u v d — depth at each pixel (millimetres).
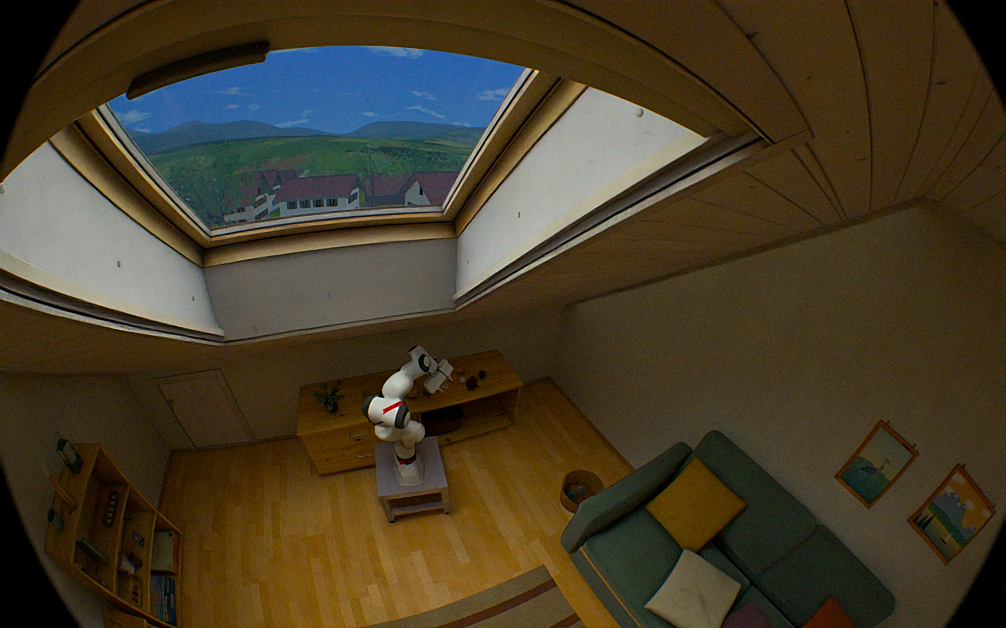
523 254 787
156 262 504
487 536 1665
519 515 1822
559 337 2879
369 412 1210
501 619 1192
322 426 1635
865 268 746
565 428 2565
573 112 561
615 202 517
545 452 2321
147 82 62
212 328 833
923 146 165
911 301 553
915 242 502
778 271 1140
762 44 128
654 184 437
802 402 1060
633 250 865
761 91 170
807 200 523
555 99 590
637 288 1983
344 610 1065
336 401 1742
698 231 738
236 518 1296
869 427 725
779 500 1005
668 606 893
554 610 1253
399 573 1356
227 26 73
